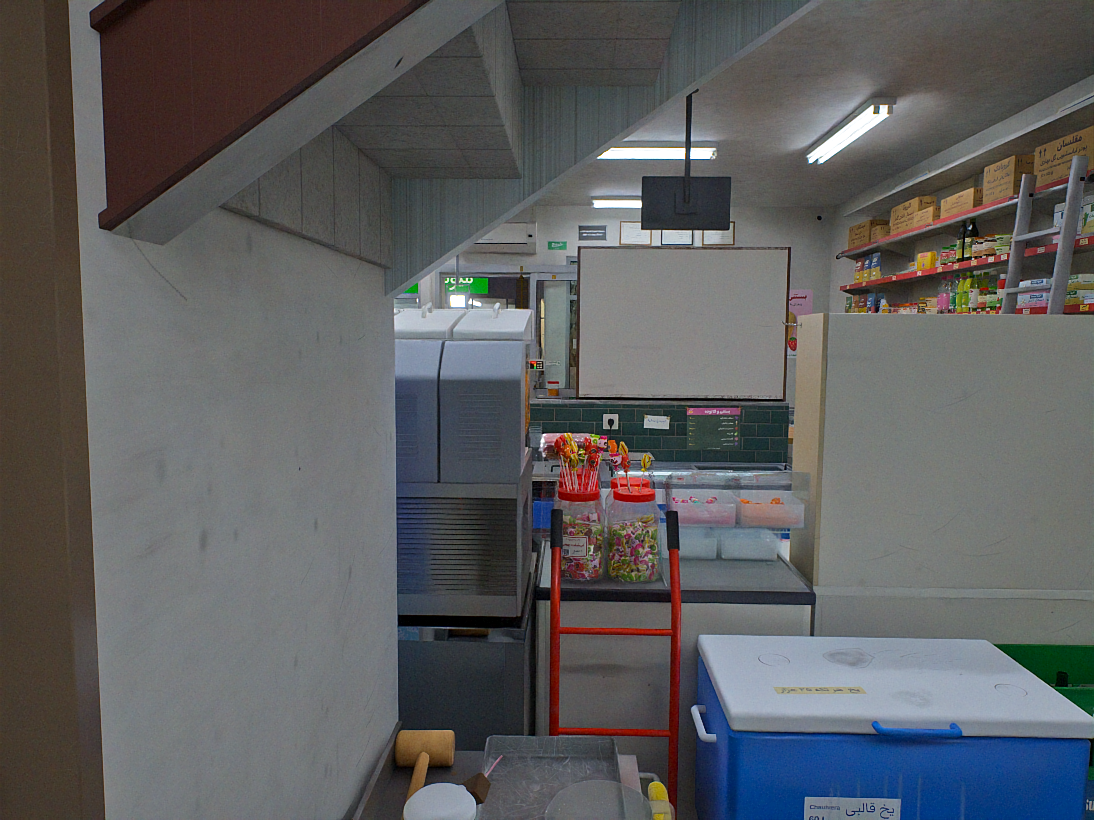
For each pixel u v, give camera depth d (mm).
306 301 1092
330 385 1204
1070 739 1590
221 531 834
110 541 633
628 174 6275
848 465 2132
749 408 4291
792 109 4480
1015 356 2094
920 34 3374
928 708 1619
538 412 4325
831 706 1624
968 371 2100
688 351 4333
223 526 839
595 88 1500
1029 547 2138
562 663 2110
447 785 870
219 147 614
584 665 2109
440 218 1530
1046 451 2114
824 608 2171
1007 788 1591
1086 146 3507
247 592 903
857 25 3284
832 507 2143
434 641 1838
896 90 4127
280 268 997
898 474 2130
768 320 4306
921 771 1593
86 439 591
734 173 6205
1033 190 3760
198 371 779
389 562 1608
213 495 815
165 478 718
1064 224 3404
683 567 2290
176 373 736
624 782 1455
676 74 1494
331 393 1210
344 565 1289
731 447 4311
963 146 5138
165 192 626
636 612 2092
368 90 679
